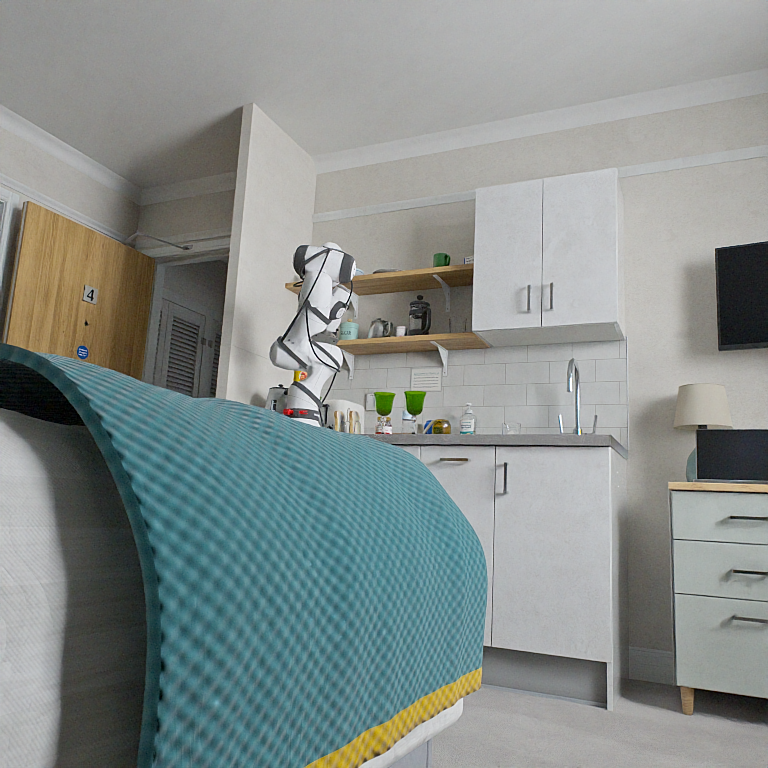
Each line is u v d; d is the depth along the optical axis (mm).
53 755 301
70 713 310
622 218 3016
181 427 406
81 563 329
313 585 450
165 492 351
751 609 2198
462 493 2574
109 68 3119
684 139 3043
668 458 2832
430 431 3031
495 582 2463
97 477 368
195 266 5228
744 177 2910
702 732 2072
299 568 439
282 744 406
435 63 2964
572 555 2371
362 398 3467
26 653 293
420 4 2625
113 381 402
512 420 3125
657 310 2958
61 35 2913
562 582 2369
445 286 3342
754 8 2561
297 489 493
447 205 3476
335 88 3177
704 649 2232
